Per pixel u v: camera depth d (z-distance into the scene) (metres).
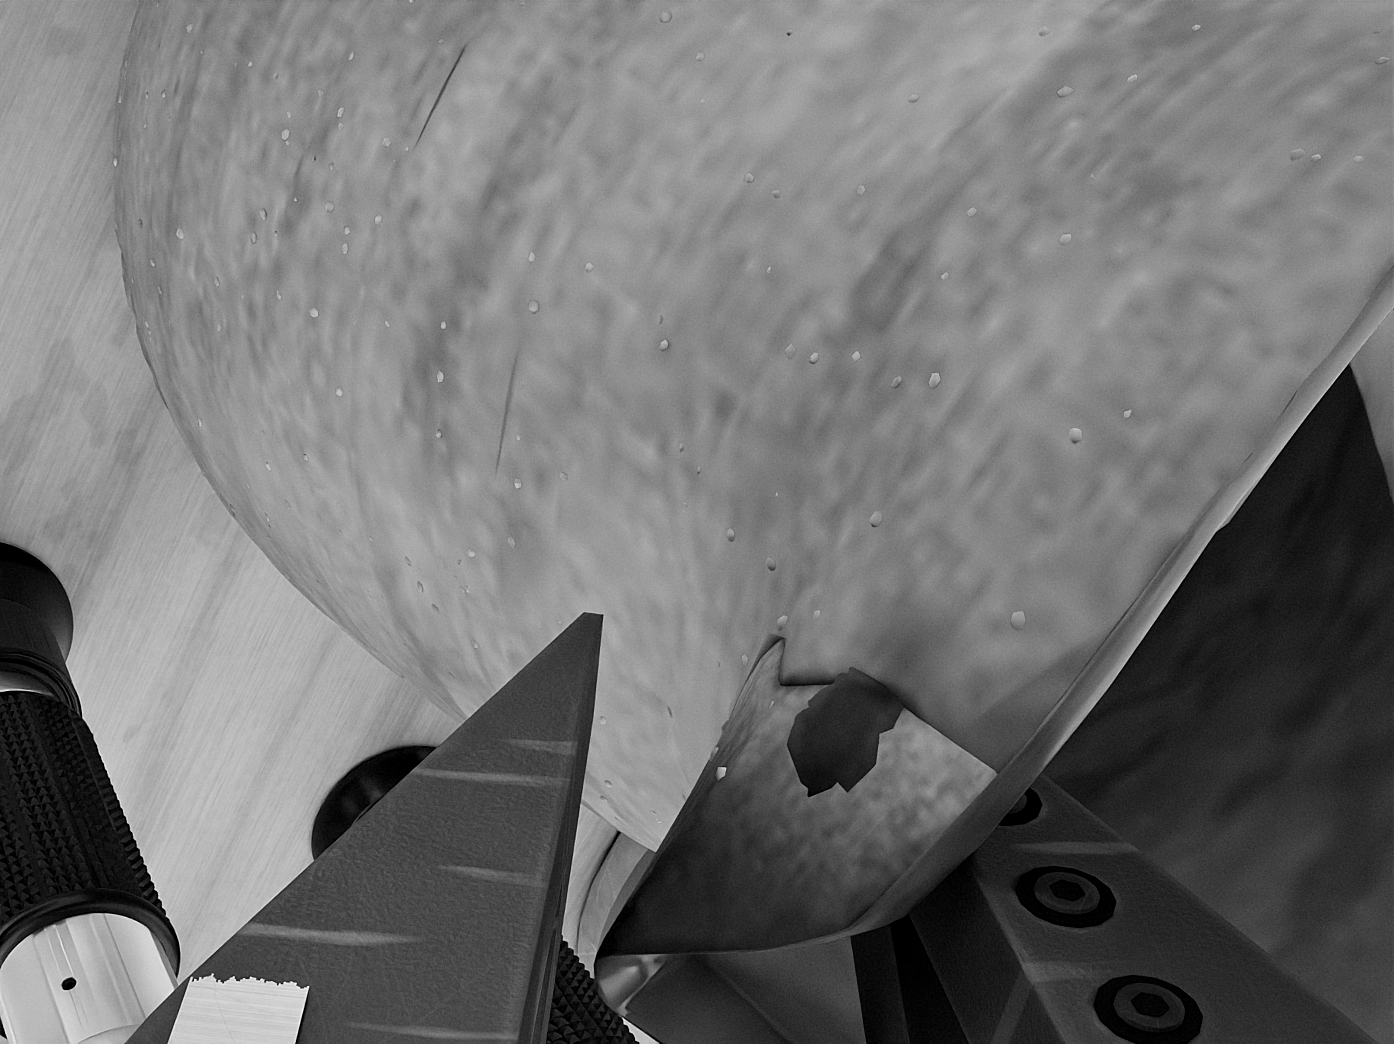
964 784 0.094
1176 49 0.109
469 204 0.143
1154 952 0.088
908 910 0.097
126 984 0.183
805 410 0.118
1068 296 0.102
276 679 0.296
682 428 0.128
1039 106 0.113
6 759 0.212
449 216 0.145
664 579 0.132
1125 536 0.092
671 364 0.128
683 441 0.128
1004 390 0.103
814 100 0.124
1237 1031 0.081
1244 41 0.106
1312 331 0.088
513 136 0.141
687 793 0.142
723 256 0.126
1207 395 0.091
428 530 0.157
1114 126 0.107
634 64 0.134
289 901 0.085
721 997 0.115
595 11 0.139
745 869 0.104
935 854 0.094
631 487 0.133
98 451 0.257
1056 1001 0.083
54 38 0.221
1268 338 0.090
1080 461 0.096
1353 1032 0.081
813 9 0.128
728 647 0.126
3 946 0.187
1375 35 0.101
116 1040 0.172
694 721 0.134
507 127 0.141
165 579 0.274
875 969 0.112
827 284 0.119
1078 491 0.095
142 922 0.196
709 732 0.132
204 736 0.294
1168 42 0.110
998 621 0.096
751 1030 0.115
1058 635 0.093
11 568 0.253
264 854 0.315
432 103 0.147
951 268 0.111
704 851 0.107
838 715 0.103
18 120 0.224
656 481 0.131
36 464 0.252
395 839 0.092
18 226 0.232
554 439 0.139
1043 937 0.088
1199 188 0.099
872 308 0.115
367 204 0.153
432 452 0.152
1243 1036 0.081
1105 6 0.116
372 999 0.079
